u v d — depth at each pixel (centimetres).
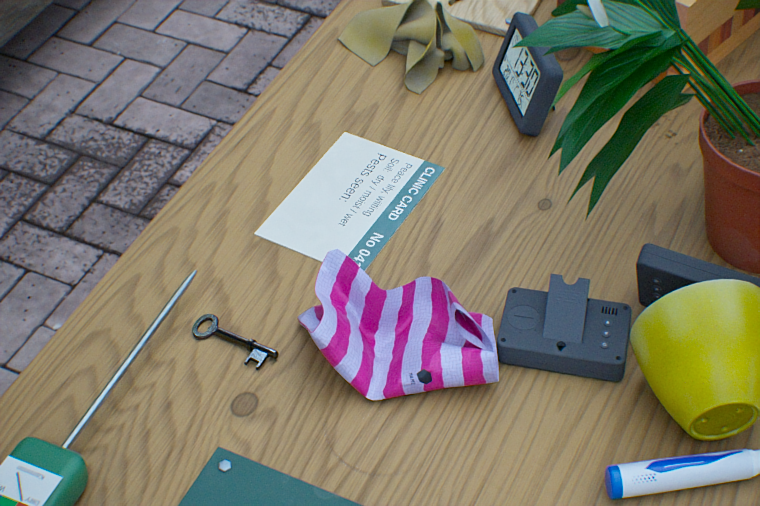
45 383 102.7
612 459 95.4
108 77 302.3
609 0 101.8
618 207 114.9
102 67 305.0
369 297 102.2
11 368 239.2
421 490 94.1
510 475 94.8
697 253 110.4
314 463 96.2
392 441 97.4
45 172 278.4
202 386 101.9
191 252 112.8
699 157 119.3
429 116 125.0
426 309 104.0
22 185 275.7
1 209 270.5
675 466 92.2
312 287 109.2
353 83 129.2
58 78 302.6
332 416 99.3
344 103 127.0
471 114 125.0
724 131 106.5
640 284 103.6
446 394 100.4
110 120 290.6
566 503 92.8
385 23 131.6
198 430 98.8
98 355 104.6
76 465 93.4
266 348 103.4
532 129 121.3
